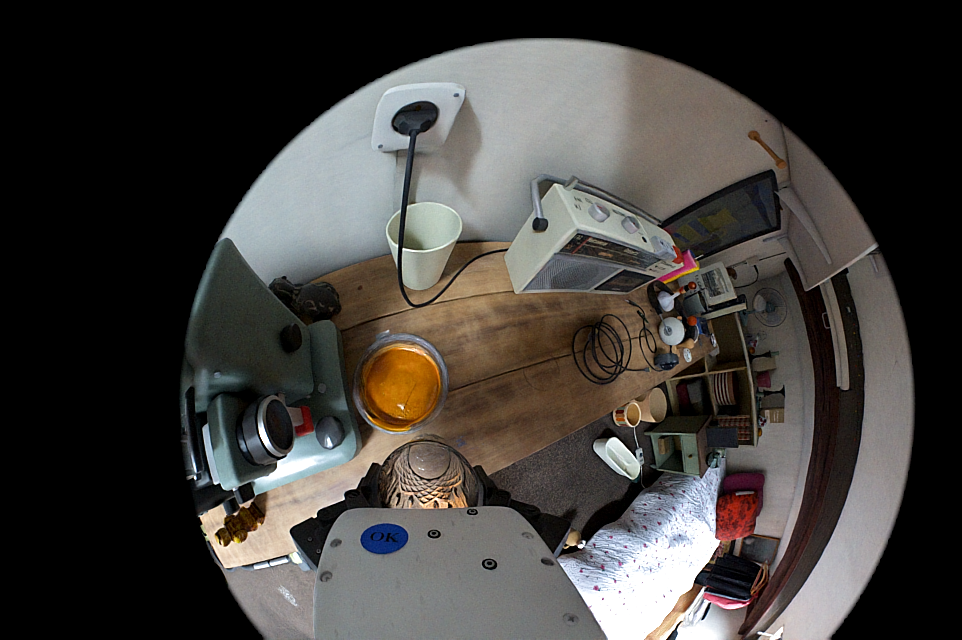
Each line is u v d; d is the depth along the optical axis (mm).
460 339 286
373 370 209
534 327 346
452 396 277
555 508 1167
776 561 1113
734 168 122
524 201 245
